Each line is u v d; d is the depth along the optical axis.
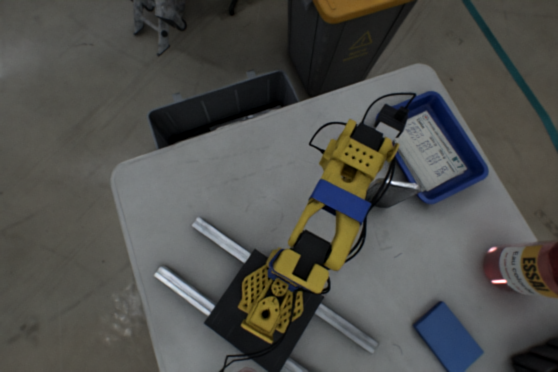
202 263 0.544
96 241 1.246
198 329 0.514
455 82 1.567
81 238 1.245
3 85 1.406
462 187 0.577
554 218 1.398
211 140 0.608
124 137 1.374
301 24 1.202
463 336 0.519
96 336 1.153
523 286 0.492
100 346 1.145
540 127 1.525
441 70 1.582
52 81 1.427
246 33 1.568
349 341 0.524
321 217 0.580
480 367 0.526
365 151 0.319
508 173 1.445
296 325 0.501
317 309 0.517
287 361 0.492
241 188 0.586
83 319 1.166
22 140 1.341
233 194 0.581
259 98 1.358
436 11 1.687
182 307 0.522
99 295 1.192
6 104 1.382
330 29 1.010
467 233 0.589
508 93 1.568
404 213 0.592
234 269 0.545
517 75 1.602
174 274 0.528
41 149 1.336
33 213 1.261
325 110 0.643
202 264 0.543
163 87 1.455
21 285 1.186
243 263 0.548
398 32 1.631
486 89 1.567
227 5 1.609
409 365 0.520
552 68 1.627
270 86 1.305
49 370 1.116
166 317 0.516
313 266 0.290
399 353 0.524
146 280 0.530
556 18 1.721
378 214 0.589
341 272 0.555
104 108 1.407
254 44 1.553
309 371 0.508
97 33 1.513
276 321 0.437
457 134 0.619
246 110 1.406
